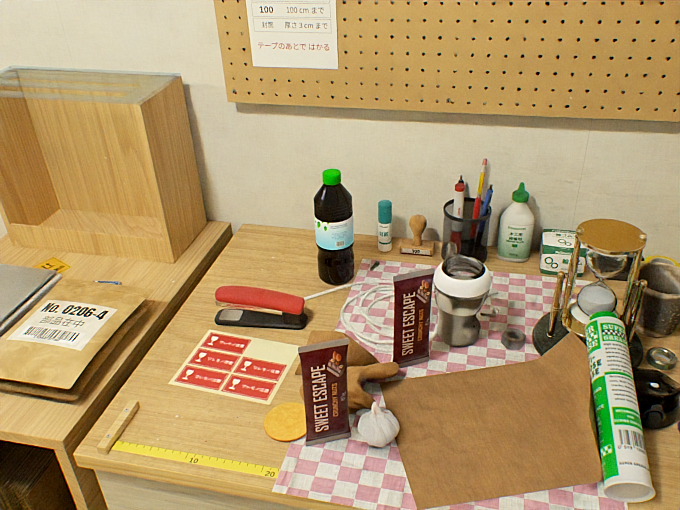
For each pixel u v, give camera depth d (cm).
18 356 91.3
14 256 123.7
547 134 107.0
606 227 85.8
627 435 73.8
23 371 89.3
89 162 129.2
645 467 71.8
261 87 111.7
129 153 125.7
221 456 81.4
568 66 98.1
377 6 100.0
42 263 121.1
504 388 89.0
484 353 95.3
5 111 120.3
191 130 122.8
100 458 82.1
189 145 120.6
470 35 99.0
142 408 88.9
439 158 113.8
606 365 80.2
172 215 116.8
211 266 118.1
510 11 95.9
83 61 120.5
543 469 77.6
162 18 112.3
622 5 92.1
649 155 105.0
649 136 103.4
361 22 101.8
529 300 105.6
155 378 93.8
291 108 115.4
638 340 93.8
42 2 116.1
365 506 74.4
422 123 111.1
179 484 81.0
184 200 120.8
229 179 126.6
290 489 76.7
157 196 111.9
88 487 91.7
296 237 125.5
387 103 107.9
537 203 113.9
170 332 102.5
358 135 115.1
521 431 82.6
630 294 87.6
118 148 125.7
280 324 101.8
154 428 85.8
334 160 118.9
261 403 88.7
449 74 102.9
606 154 106.5
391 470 78.4
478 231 114.0
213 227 130.1
